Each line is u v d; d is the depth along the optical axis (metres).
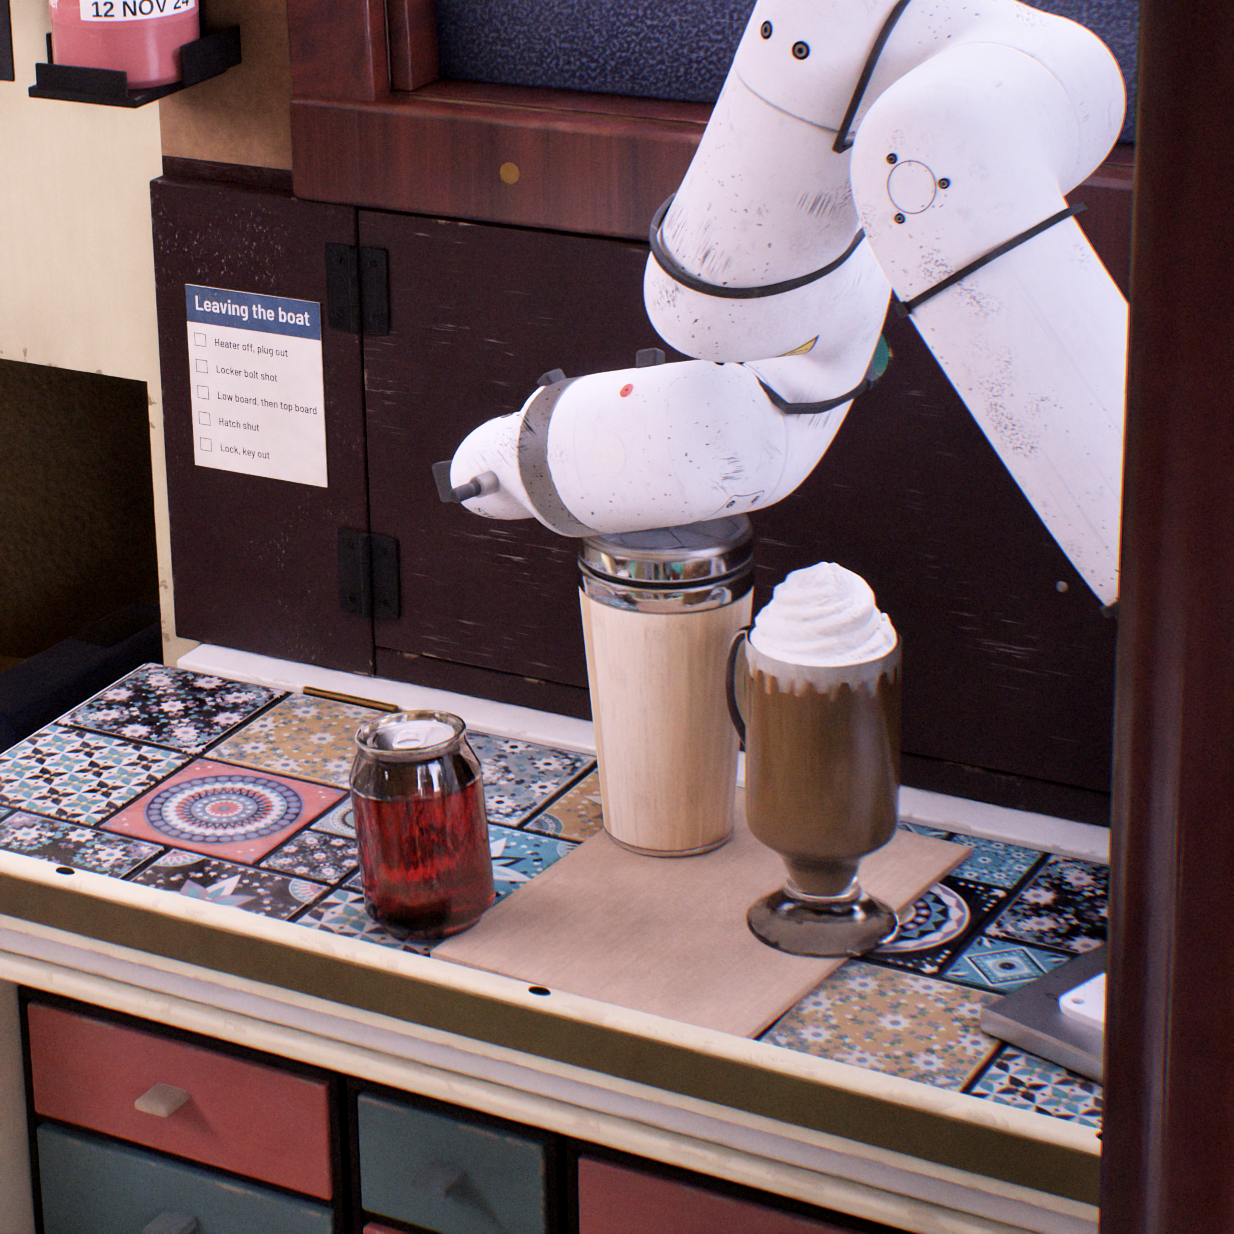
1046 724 1.775
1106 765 1.764
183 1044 1.892
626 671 1.727
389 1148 1.831
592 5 1.850
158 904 1.718
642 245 1.819
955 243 1.388
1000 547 1.759
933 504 1.772
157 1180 1.931
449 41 1.905
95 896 1.736
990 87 1.404
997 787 1.805
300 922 1.723
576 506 1.649
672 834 1.756
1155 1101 0.743
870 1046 1.582
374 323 1.922
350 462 1.965
